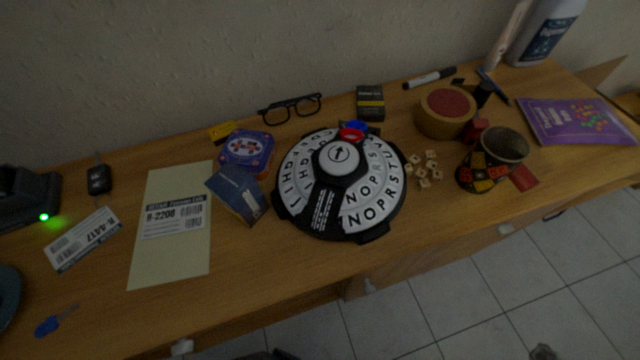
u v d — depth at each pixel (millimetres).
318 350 988
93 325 339
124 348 325
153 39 373
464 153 469
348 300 973
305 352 986
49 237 403
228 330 971
